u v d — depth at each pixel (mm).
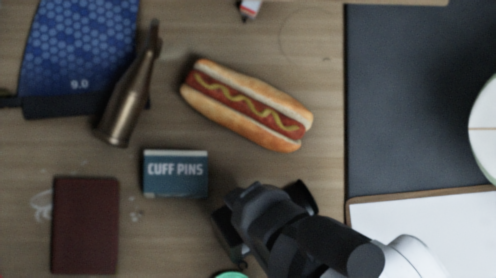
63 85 1464
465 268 1504
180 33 1499
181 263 1469
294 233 1130
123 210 1468
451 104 1529
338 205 1499
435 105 1527
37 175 1460
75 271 1440
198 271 1470
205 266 1472
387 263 1053
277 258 1134
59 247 1442
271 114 1453
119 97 1430
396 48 1529
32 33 1471
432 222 1505
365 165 1508
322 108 1510
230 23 1508
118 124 1433
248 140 1495
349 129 1511
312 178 1499
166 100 1488
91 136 1473
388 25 1531
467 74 1536
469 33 1542
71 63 1469
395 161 1513
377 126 1515
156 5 1500
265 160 1494
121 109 1431
